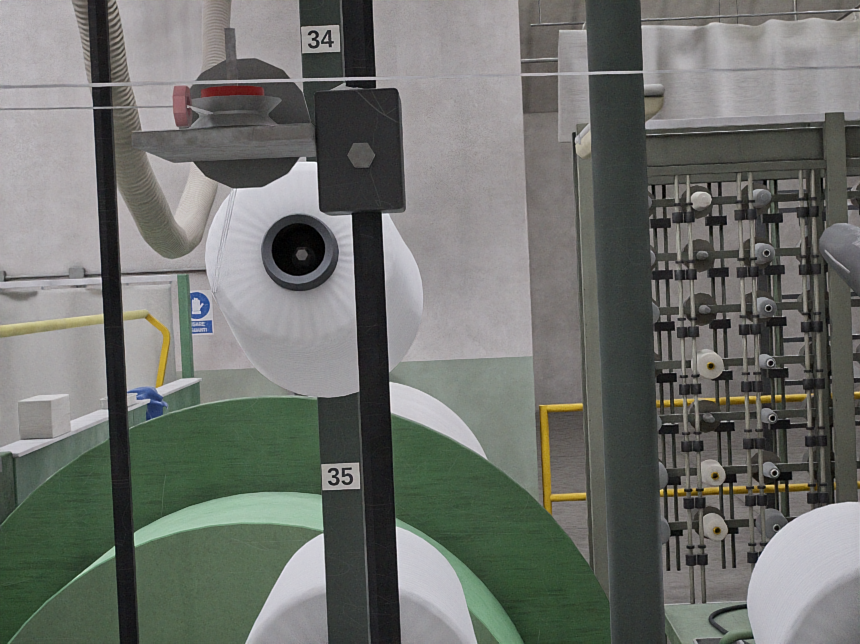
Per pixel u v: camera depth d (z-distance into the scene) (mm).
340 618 960
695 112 8378
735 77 8388
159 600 2606
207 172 569
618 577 958
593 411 7375
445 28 8618
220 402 2976
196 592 2605
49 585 2990
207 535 2602
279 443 2977
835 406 7366
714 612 4288
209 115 532
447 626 1021
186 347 6685
